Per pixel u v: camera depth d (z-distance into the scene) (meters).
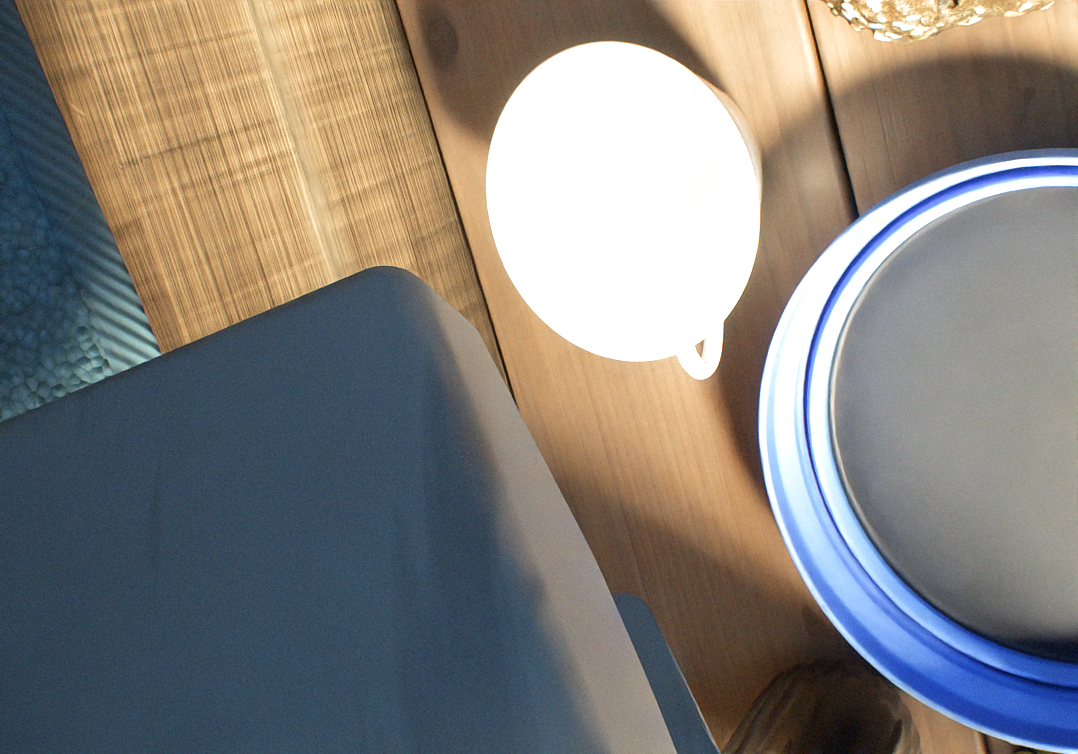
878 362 0.435
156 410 0.106
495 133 0.412
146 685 0.090
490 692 0.081
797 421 0.447
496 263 0.507
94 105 0.380
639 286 0.437
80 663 0.093
